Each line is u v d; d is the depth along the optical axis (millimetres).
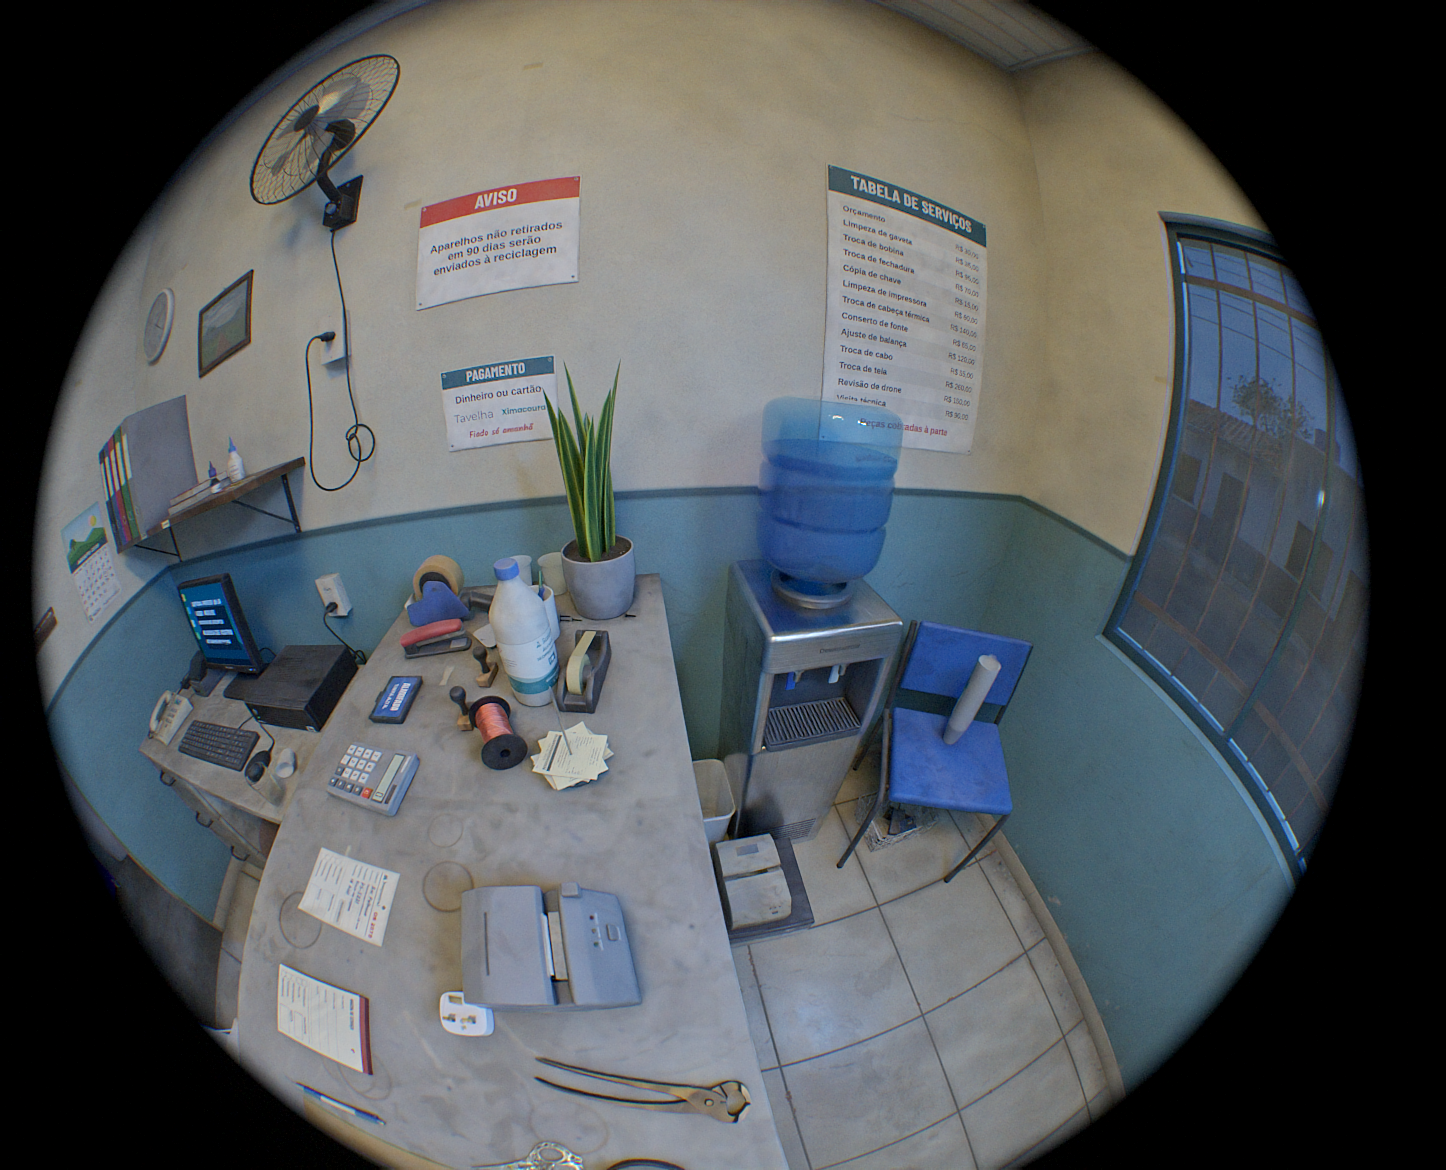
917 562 1110
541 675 567
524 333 672
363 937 222
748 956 878
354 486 733
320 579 781
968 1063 375
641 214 585
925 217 616
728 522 955
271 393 548
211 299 306
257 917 157
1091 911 552
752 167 548
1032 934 714
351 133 217
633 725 573
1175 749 466
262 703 597
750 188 576
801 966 833
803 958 857
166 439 363
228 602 592
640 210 580
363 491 745
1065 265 603
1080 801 758
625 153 500
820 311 737
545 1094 130
